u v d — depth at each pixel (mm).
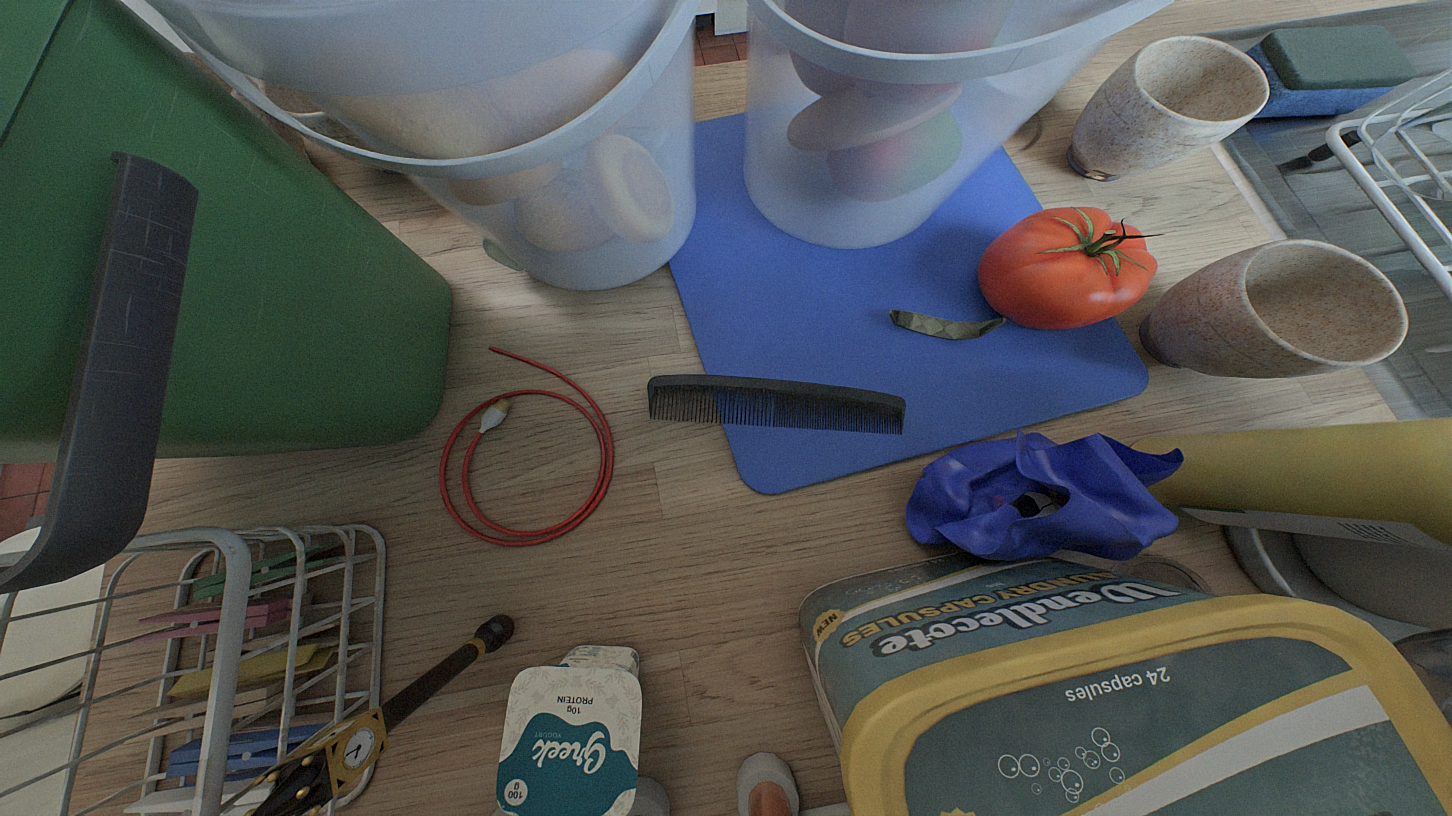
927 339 258
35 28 94
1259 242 280
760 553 228
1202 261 277
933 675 113
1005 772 105
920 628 147
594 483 239
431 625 220
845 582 214
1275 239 280
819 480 235
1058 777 105
